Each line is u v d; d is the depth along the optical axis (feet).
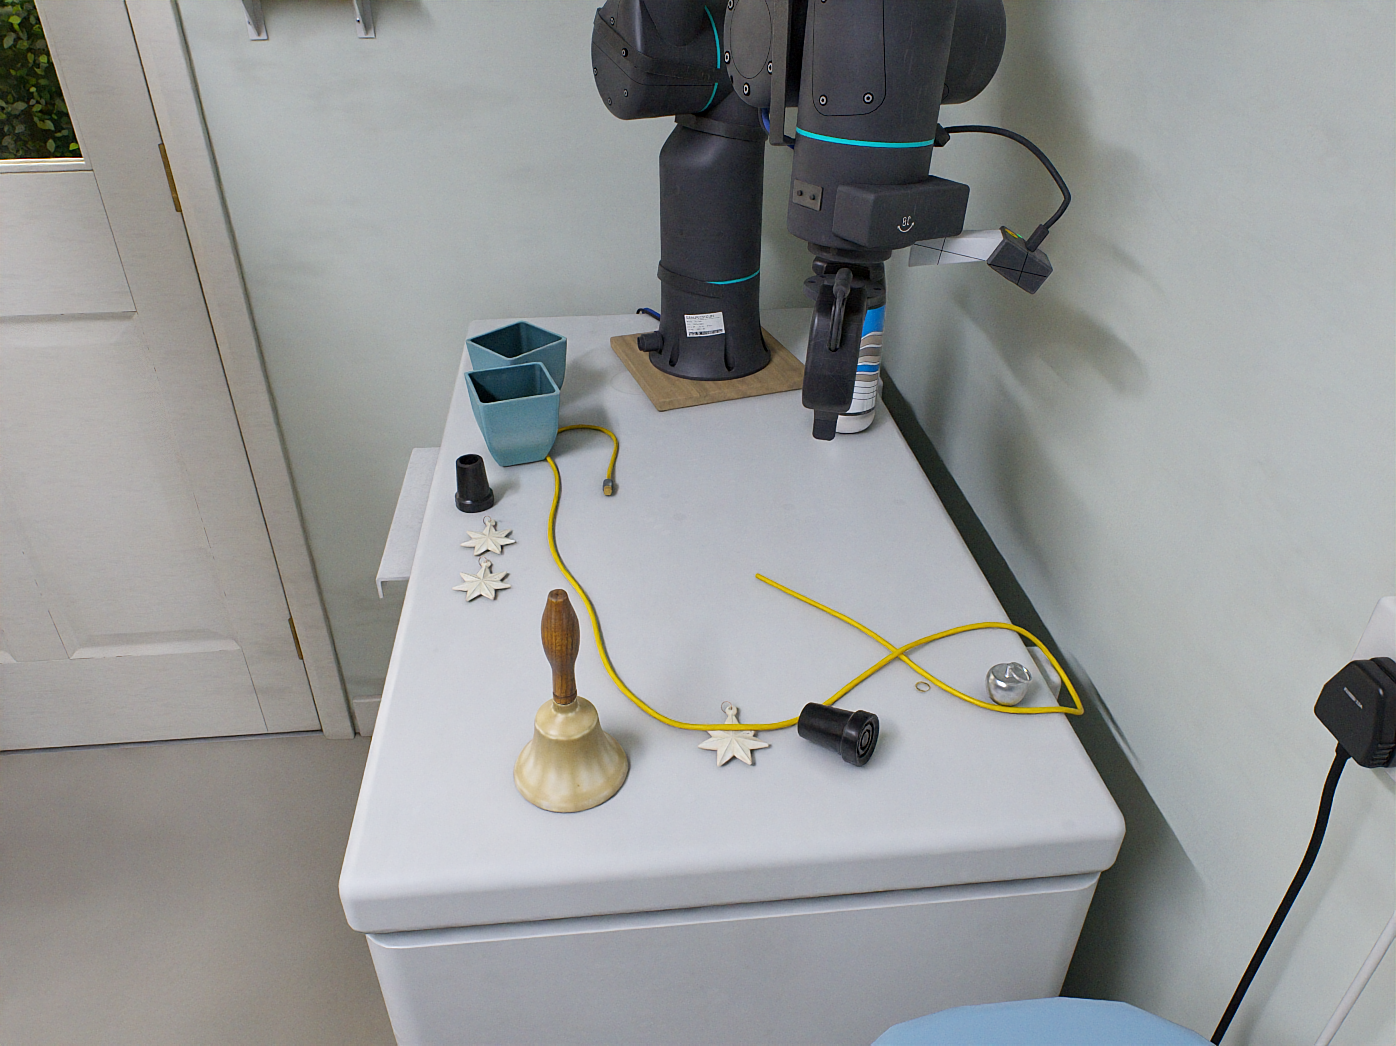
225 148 4.468
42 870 5.504
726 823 2.273
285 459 5.288
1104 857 2.321
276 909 5.303
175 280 4.769
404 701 2.607
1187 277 2.527
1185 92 2.491
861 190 2.204
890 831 2.257
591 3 4.302
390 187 4.629
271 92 4.365
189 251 4.703
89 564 5.570
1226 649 2.447
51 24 4.152
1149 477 2.756
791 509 3.394
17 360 4.912
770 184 4.793
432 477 3.682
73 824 5.772
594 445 3.772
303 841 5.678
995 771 2.405
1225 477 2.415
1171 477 2.648
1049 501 3.392
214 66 4.288
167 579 5.673
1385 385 1.902
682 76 3.464
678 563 3.129
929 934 2.415
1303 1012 2.228
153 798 5.938
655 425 3.908
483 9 4.274
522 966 2.326
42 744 6.216
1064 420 3.250
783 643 2.805
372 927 2.199
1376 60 1.879
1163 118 2.594
